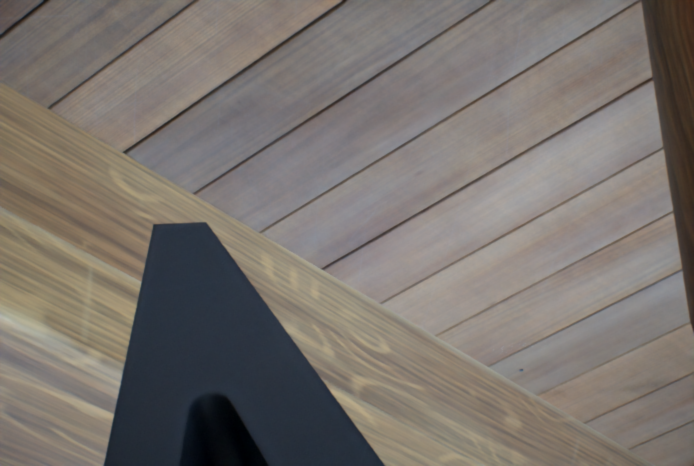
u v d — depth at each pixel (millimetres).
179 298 121
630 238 1593
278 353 116
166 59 1383
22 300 344
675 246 1605
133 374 116
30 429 374
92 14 1340
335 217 1555
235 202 1534
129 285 370
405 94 1425
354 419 409
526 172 1511
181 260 123
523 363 1760
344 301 546
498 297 1664
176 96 1419
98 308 360
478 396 580
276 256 529
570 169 1510
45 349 349
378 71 1401
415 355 562
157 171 1496
